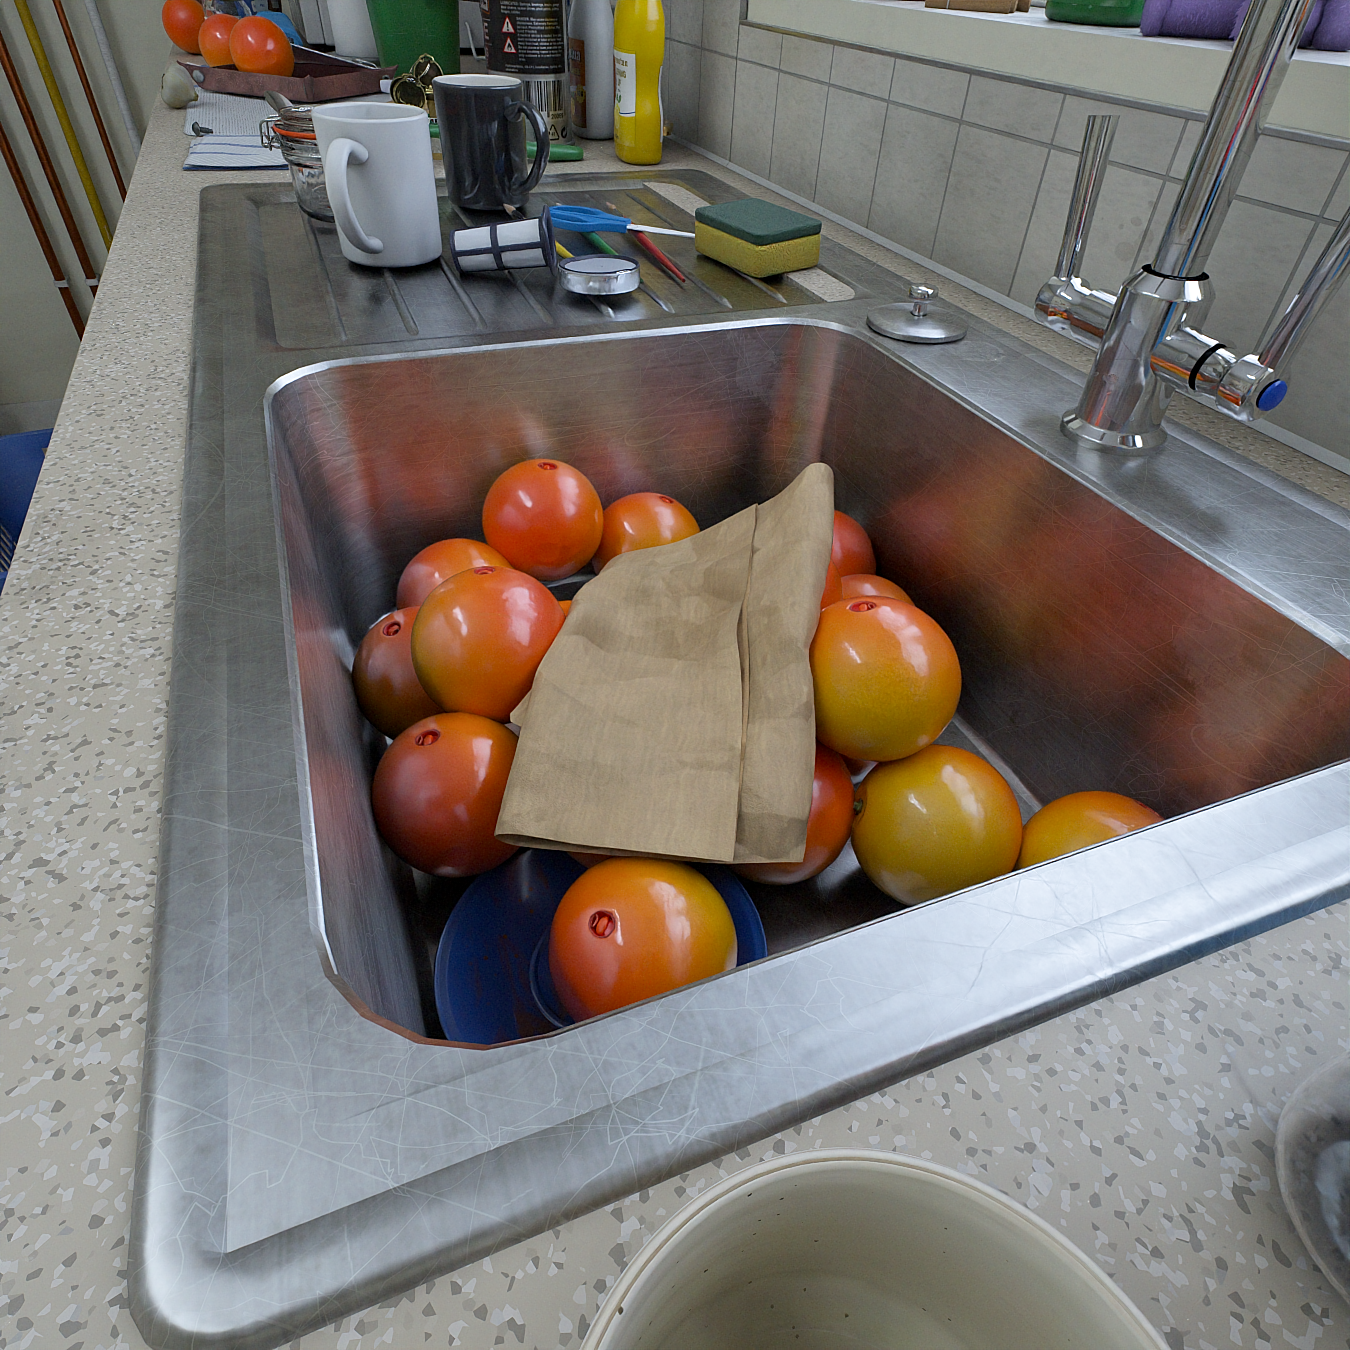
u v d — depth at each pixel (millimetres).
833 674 382
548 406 568
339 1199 174
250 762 263
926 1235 131
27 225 2039
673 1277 122
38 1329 159
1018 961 220
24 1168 179
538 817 352
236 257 648
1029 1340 129
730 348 593
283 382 484
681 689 404
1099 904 235
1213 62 480
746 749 371
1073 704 458
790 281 677
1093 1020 212
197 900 223
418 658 412
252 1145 181
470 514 591
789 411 632
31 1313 161
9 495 1802
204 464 400
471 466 572
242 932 219
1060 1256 114
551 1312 163
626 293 643
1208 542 385
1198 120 483
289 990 207
